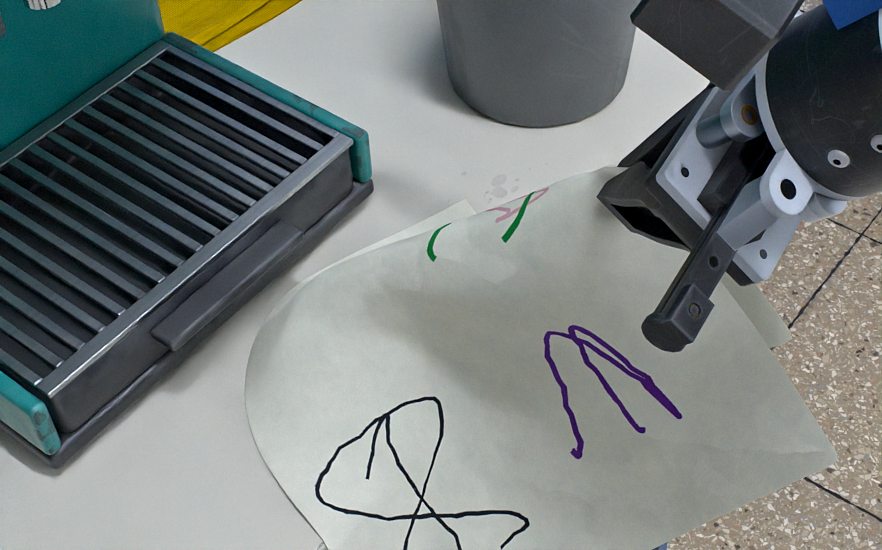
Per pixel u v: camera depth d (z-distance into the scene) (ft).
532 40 2.086
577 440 1.836
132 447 1.836
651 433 1.803
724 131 1.275
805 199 1.236
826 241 6.073
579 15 2.056
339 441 1.809
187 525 1.750
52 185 1.966
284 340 1.839
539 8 2.035
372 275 1.757
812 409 5.453
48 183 1.969
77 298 1.939
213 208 1.923
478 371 1.820
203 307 1.837
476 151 2.212
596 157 2.193
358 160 2.055
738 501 1.840
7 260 1.868
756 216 1.233
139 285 1.952
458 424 1.849
